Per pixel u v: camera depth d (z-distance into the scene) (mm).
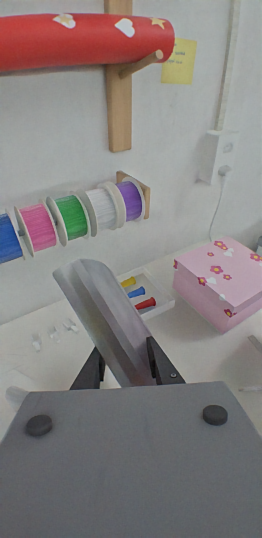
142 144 500
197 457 50
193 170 613
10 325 545
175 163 572
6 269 493
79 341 518
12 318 569
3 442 56
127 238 623
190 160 590
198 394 72
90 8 319
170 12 375
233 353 498
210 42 443
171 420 62
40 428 58
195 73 467
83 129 423
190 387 75
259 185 806
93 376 125
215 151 562
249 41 482
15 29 240
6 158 384
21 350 501
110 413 66
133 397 72
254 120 627
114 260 641
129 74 368
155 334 531
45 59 280
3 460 51
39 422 60
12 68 275
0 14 270
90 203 403
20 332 532
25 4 277
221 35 444
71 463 50
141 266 689
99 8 325
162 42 328
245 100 573
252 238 985
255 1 425
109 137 448
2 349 501
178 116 505
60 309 579
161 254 731
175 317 563
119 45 305
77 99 390
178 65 440
